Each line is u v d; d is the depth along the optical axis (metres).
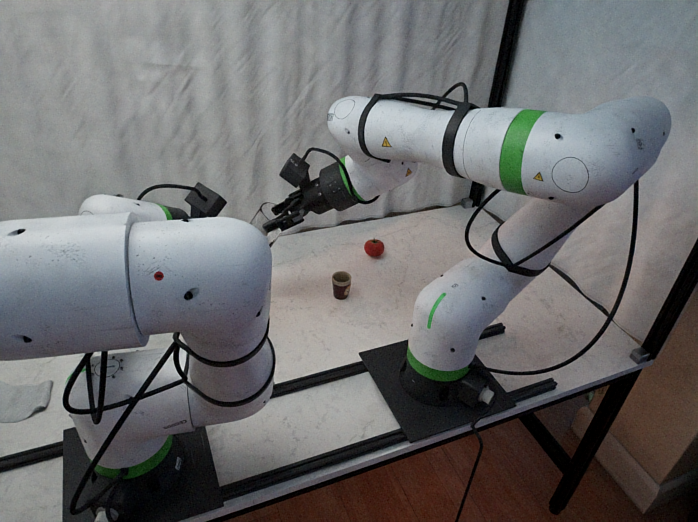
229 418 0.812
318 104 1.421
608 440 1.778
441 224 1.705
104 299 0.422
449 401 1.069
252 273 0.460
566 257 1.502
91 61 1.143
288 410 1.078
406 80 1.491
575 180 0.683
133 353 0.815
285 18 1.256
